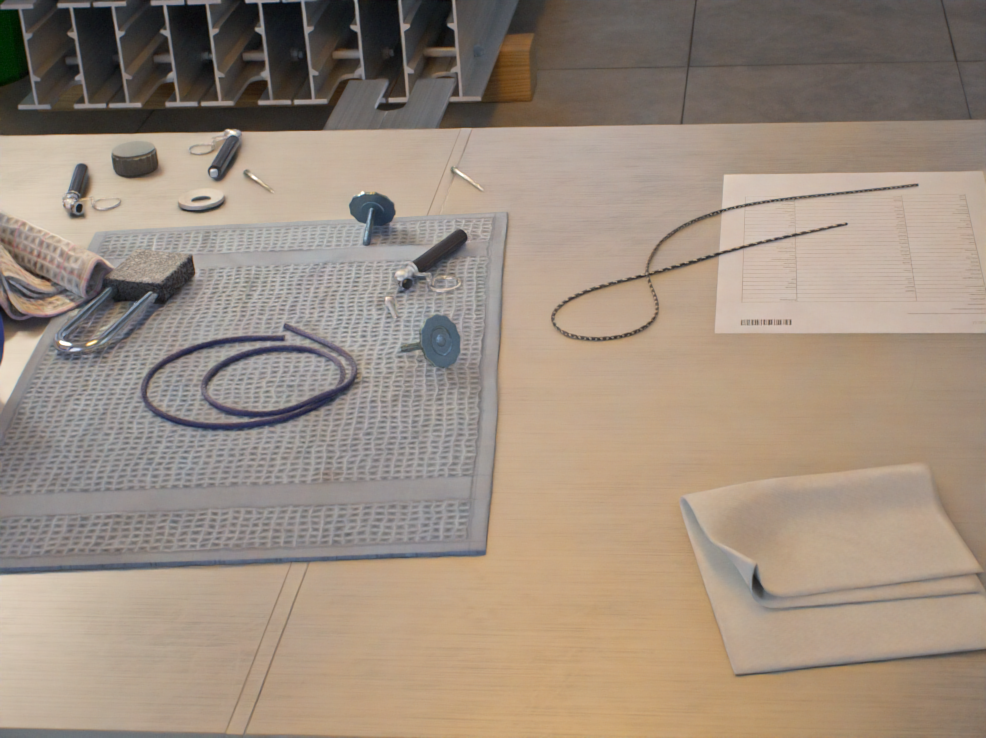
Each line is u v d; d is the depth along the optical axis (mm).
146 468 1281
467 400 1336
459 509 1212
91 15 3542
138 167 1748
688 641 1080
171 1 3419
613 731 1014
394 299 1485
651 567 1147
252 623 1122
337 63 3636
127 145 1769
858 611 1091
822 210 1590
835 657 1055
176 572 1174
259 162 1766
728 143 1735
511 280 1510
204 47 3653
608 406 1322
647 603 1115
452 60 3609
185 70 3535
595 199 1641
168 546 1195
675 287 1480
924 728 1001
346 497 1233
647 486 1228
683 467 1245
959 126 1736
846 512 1171
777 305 1442
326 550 1180
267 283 1526
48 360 1431
